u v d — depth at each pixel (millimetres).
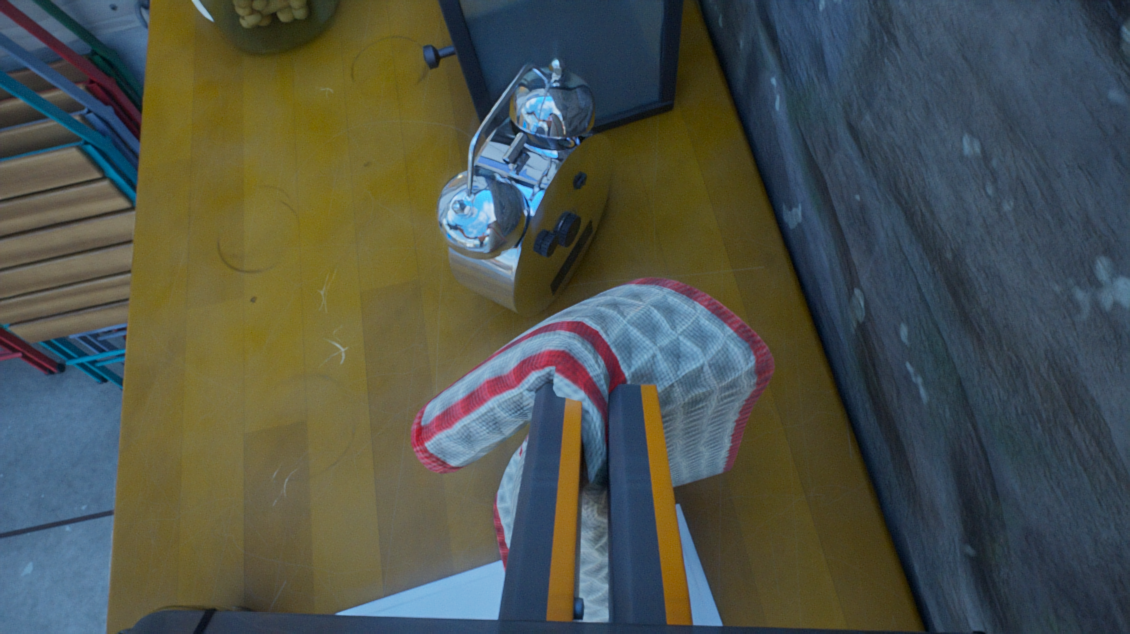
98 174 940
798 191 408
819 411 393
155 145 518
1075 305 201
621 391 120
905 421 331
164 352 450
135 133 1027
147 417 434
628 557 83
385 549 388
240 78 535
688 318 141
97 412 1406
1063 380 213
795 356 407
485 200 307
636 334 132
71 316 1161
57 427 1402
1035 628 258
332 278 459
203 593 389
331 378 431
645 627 62
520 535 87
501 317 436
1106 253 186
